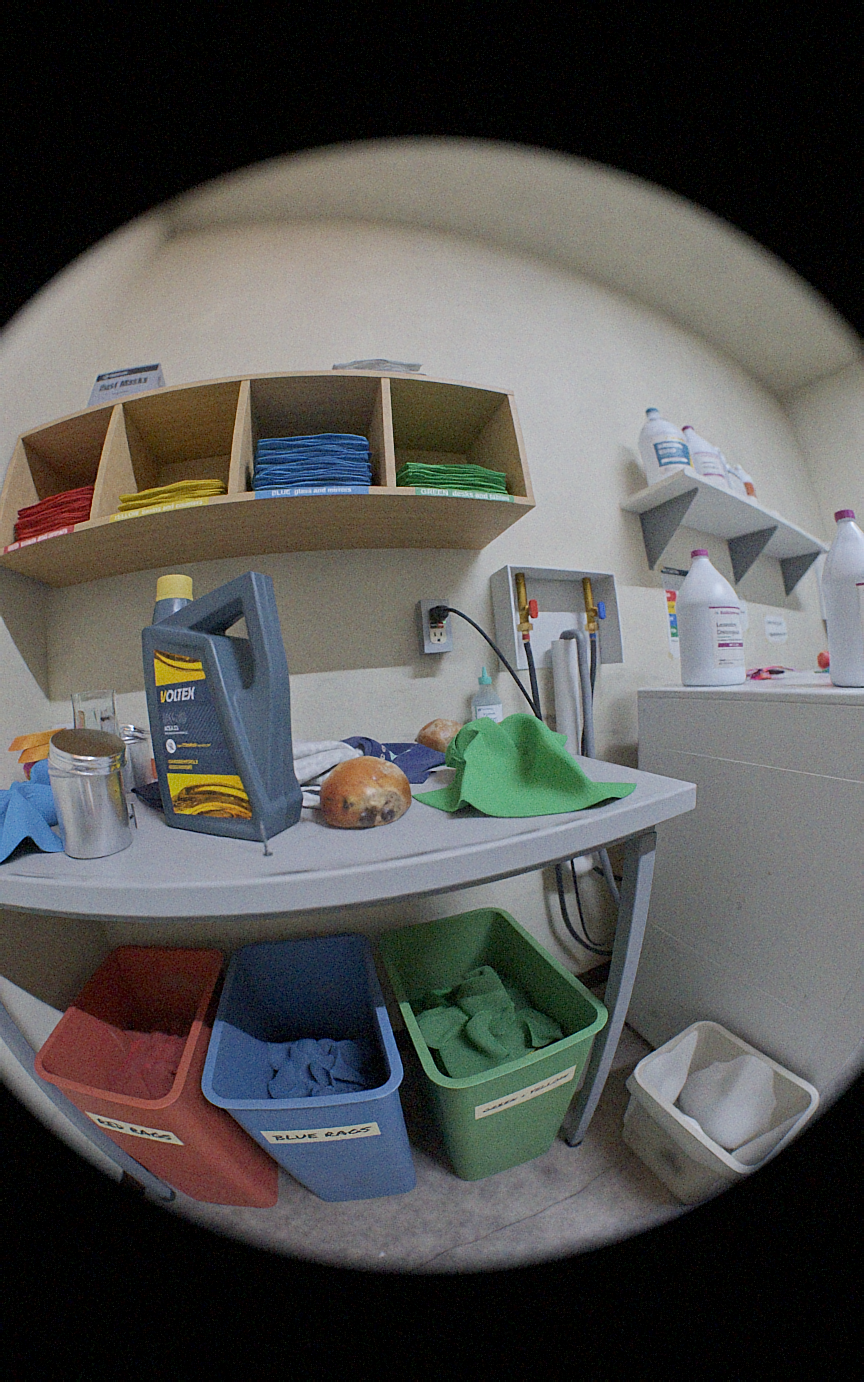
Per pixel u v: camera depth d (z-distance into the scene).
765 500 1.223
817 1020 0.289
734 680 0.645
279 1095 0.438
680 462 0.786
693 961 0.618
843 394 0.932
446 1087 0.340
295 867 0.289
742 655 0.649
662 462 0.812
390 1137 0.350
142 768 0.547
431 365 0.799
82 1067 0.286
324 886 0.278
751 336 1.004
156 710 0.364
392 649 0.808
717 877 0.592
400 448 0.783
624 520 0.965
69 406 0.494
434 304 0.789
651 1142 0.353
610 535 0.951
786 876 0.439
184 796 0.364
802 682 0.563
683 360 1.091
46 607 0.586
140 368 0.458
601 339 0.955
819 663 0.924
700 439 0.840
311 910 0.314
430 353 0.796
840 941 0.305
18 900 0.198
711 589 0.649
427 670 0.830
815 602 1.374
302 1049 0.556
